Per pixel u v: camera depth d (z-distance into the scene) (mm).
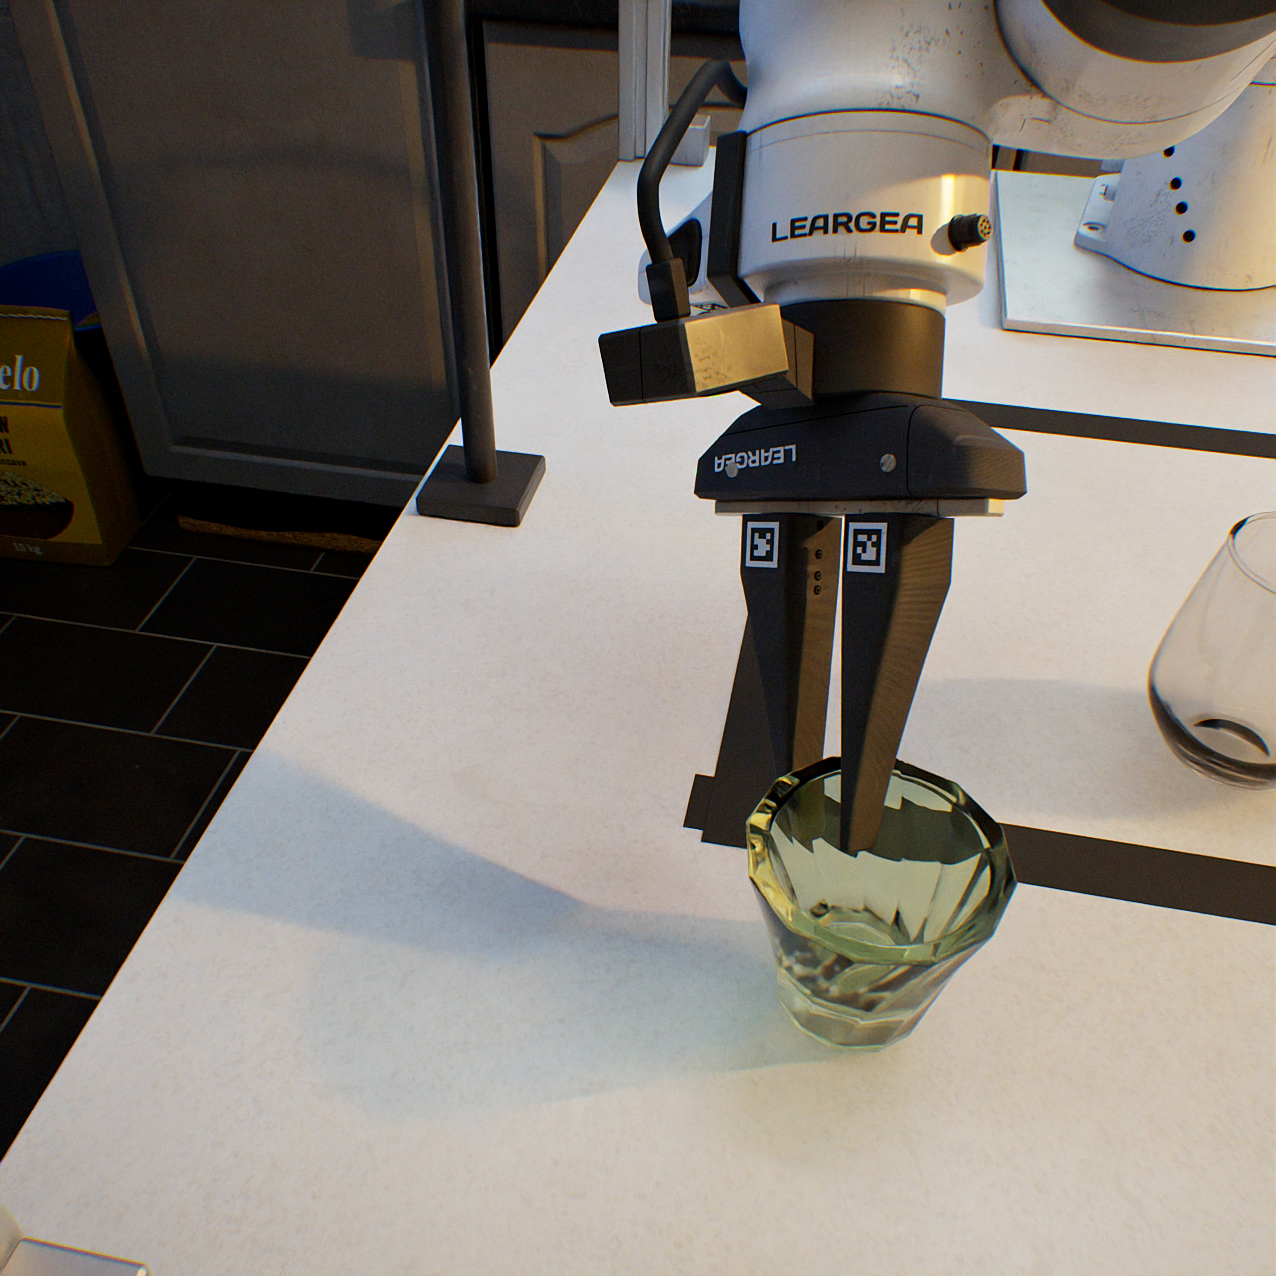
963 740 556
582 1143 407
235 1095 418
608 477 719
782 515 433
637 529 679
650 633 610
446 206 589
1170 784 537
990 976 460
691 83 392
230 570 2007
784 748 441
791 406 410
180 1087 420
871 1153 406
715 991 453
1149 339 858
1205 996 454
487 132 1532
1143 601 637
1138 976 461
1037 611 629
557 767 539
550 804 522
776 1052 434
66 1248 345
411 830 510
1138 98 371
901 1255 381
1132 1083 427
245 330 1731
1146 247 922
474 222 596
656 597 633
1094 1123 415
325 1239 382
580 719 562
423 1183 396
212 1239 381
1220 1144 410
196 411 1839
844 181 381
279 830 509
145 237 1667
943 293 411
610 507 695
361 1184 395
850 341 396
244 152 1561
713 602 630
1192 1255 382
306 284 1665
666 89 1107
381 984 453
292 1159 401
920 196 382
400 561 653
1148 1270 379
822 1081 426
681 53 1354
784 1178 399
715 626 615
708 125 1119
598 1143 407
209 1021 440
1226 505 707
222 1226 384
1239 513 701
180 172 1596
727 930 474
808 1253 381
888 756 422
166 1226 384
